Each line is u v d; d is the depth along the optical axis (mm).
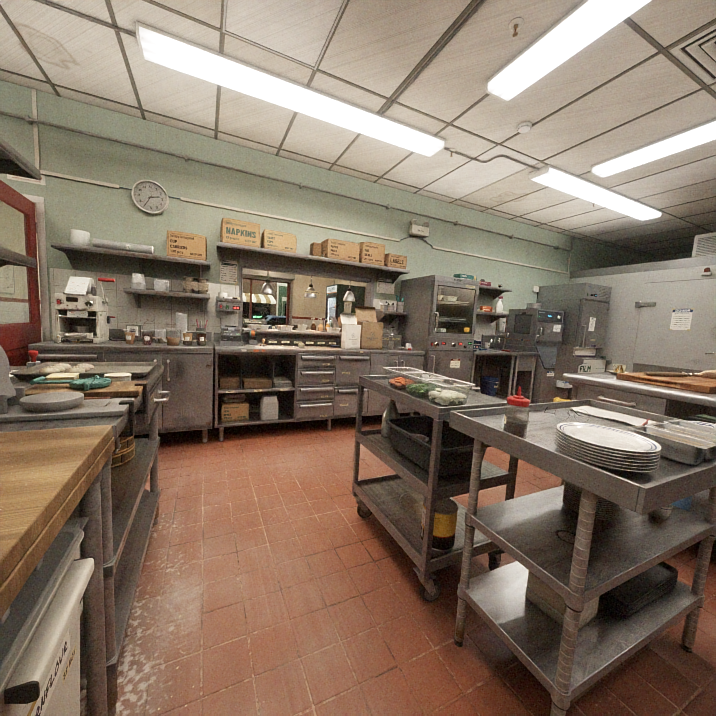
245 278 7770
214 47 2132
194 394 2818
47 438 635
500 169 3524
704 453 890
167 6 1865
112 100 2738
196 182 3222
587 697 1064
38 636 505
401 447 1660
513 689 1075
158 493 1754
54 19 1993
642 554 992
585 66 2112
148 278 3150
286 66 2257
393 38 1988
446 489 1319
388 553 1678
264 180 3489
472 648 1205
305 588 1430
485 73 2217
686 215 4510
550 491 1355
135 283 2934
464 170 3593
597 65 2099
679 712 1038
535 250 5430
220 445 2938
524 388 4990
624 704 1051
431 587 1376
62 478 491
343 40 2023
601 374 2334
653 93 2310
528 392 4928
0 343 2248
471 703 1029
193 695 1006
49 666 479
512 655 1187
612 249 6363
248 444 2998
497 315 4859
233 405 3076
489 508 1199
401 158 3414
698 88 2240
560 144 2999
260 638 1197
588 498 798
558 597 1055
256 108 2731
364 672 1100
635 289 4997
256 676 1071
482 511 1177
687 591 1230
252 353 3014
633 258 6717
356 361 3459
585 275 5652
